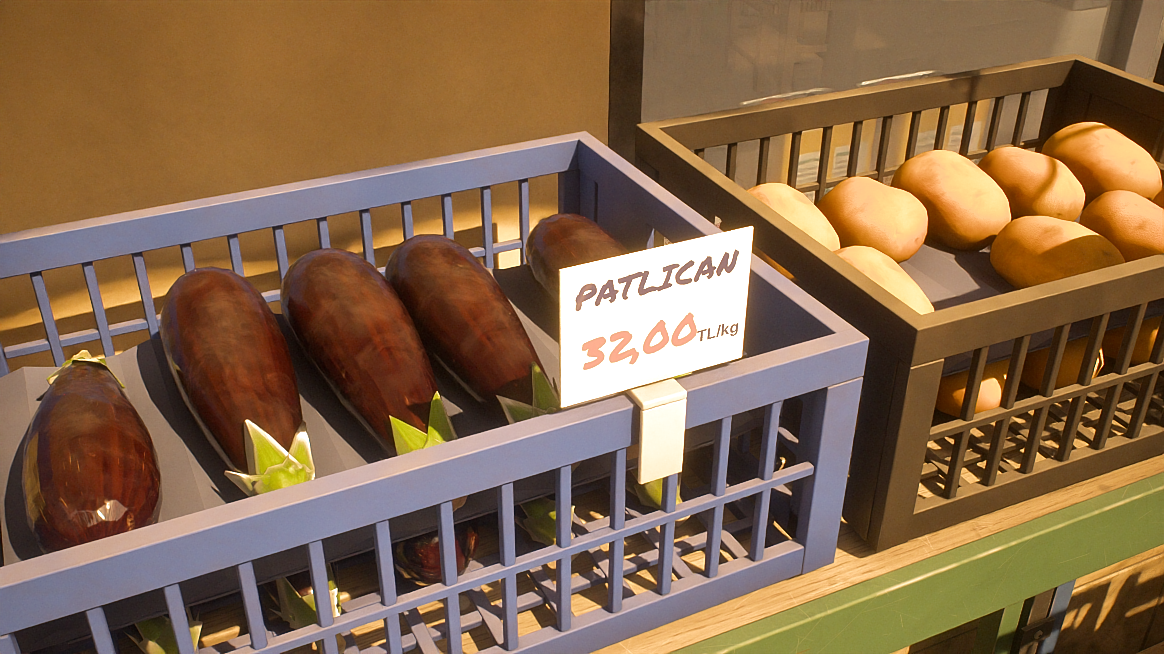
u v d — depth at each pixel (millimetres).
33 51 661
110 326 672
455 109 794
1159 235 708
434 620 579
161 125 712
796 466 559
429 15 753
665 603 557
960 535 637
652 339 476
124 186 720
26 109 674
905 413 564
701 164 712
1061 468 649
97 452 480
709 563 561
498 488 477
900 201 739
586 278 445
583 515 650
